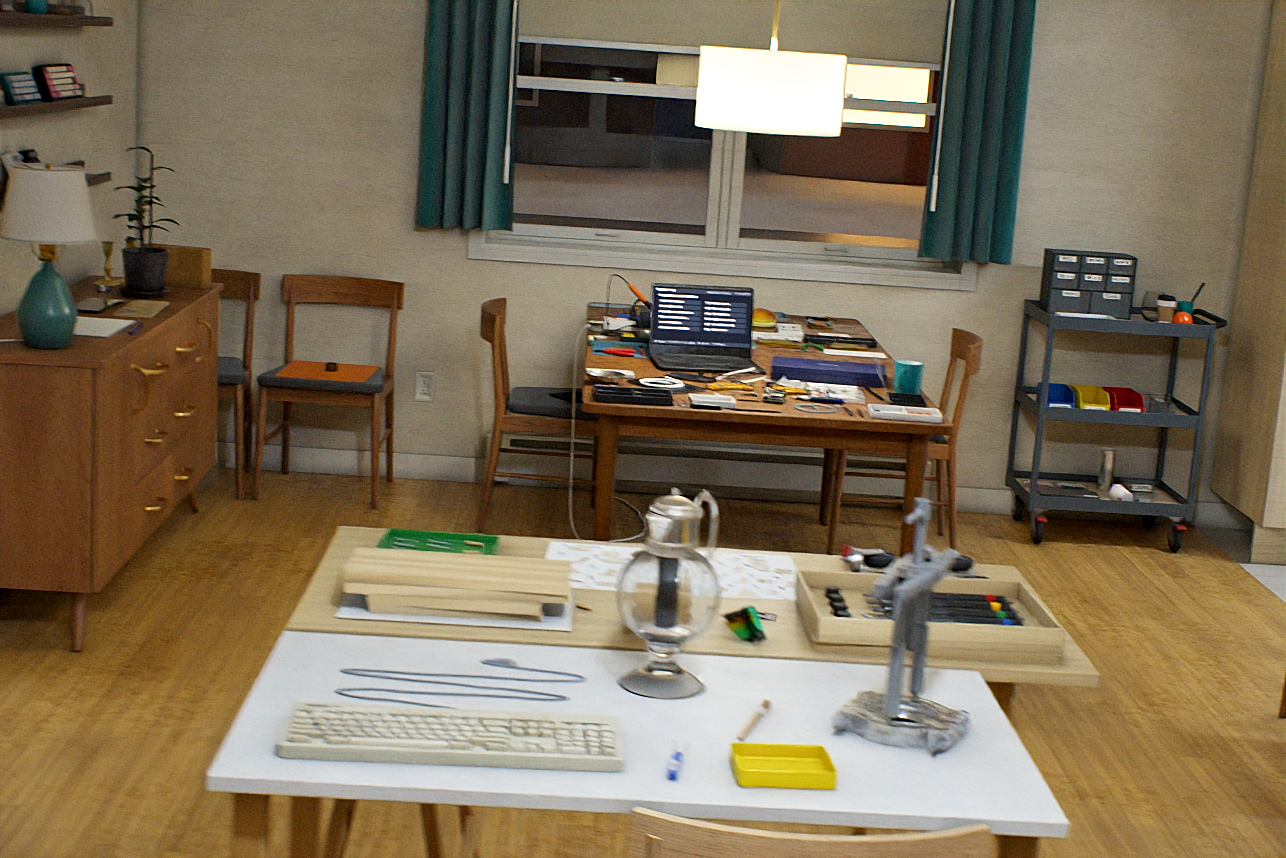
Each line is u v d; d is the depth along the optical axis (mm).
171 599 5635
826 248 7345
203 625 5416
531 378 7276
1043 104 7103
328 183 7112
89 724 4615
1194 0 7037
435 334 7235
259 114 7056
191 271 6310
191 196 7112
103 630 5314
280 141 7077
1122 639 5881
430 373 7260
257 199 7119
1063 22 7044
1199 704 5320
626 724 2692
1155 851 4291
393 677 2810
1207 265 7238
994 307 7255
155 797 4215
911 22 7125
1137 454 7382
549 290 7209
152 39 6993
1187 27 7056
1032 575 6550
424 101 6939
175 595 5676
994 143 6995
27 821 4047
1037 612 3225
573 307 7224
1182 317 6825
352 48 7014
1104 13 7040
